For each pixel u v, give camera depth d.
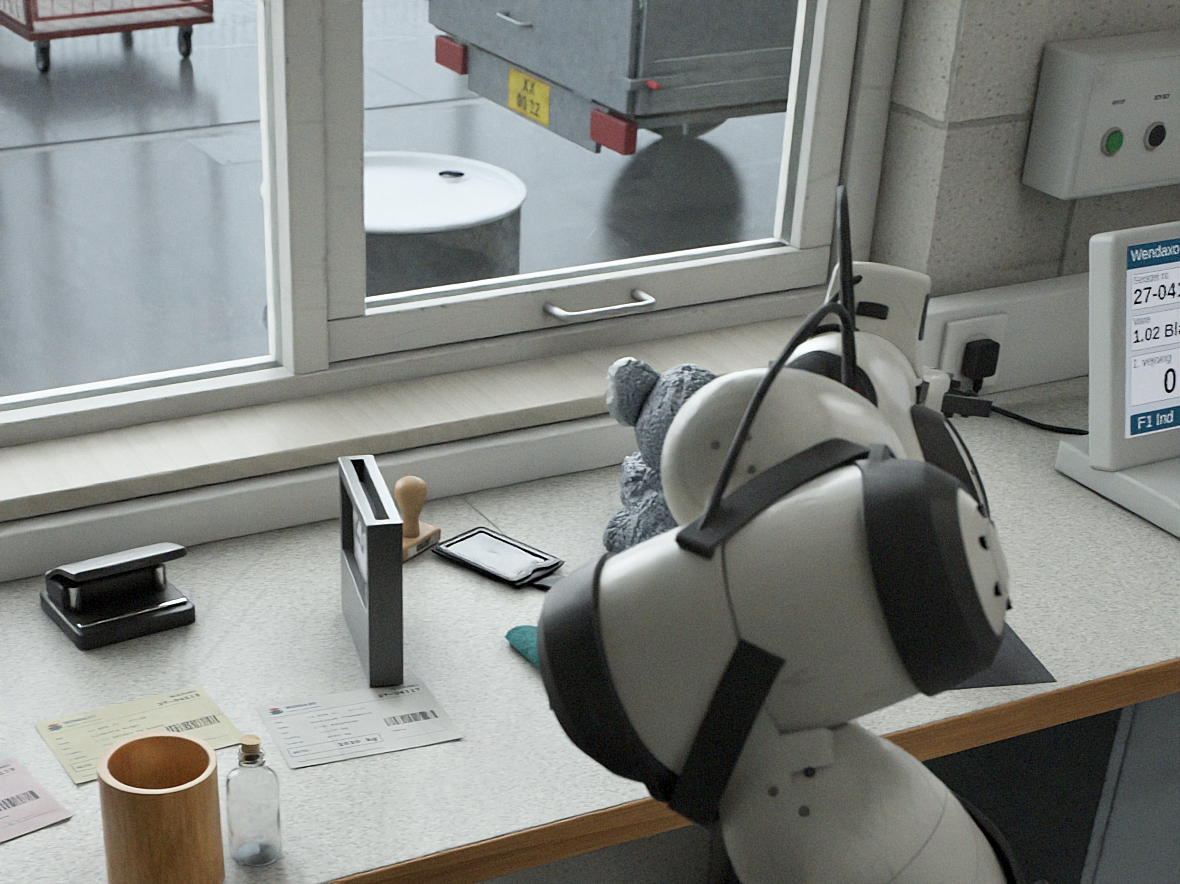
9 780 1.565
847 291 1.107
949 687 0.890
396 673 1.689
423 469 1.991
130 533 1.883
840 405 0.963
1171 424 2.024
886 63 2.157
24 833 1.503
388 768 1.590
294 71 1.870
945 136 2.120
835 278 1.321
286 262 1.979
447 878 1.505
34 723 1.640
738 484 0.939
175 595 1.800
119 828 1.393
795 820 0.900
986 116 2.130
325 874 1.466
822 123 2.175
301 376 2.041
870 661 0.868
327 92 1.908
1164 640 1.788
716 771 0.913
